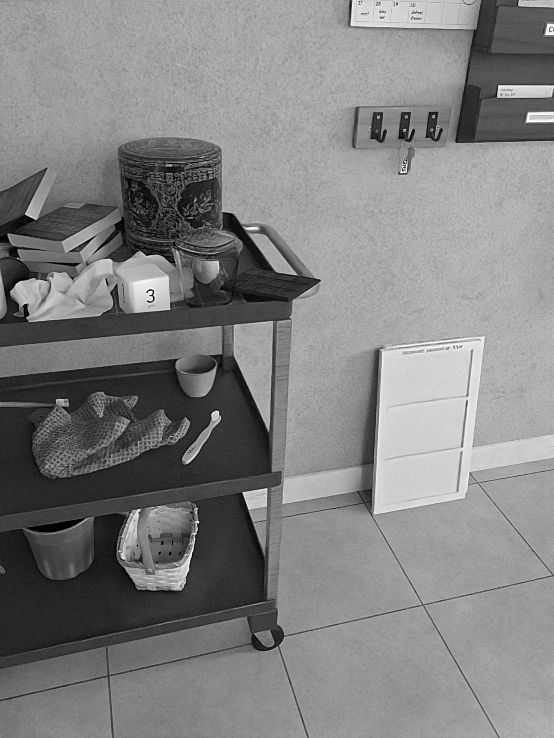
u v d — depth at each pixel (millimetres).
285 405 1110
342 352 1696
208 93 1289
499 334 1815
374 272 1601
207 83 1279
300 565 1696
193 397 1432
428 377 1755
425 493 1906
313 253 1529
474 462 2032
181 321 972
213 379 1423
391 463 1823
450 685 1420
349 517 1856
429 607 1597
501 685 1425
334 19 1285
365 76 1357
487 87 1431
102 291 1012
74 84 1216
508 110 1400
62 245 1088
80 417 1330
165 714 1341
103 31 1186
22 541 1506
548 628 1557
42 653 1241
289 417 1755
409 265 1619
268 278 1071
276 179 1415
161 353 1550
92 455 1230
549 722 1357
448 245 1622
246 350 1611
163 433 1300
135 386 1462
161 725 1321
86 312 997
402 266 1615
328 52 1313
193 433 1319
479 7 1338
